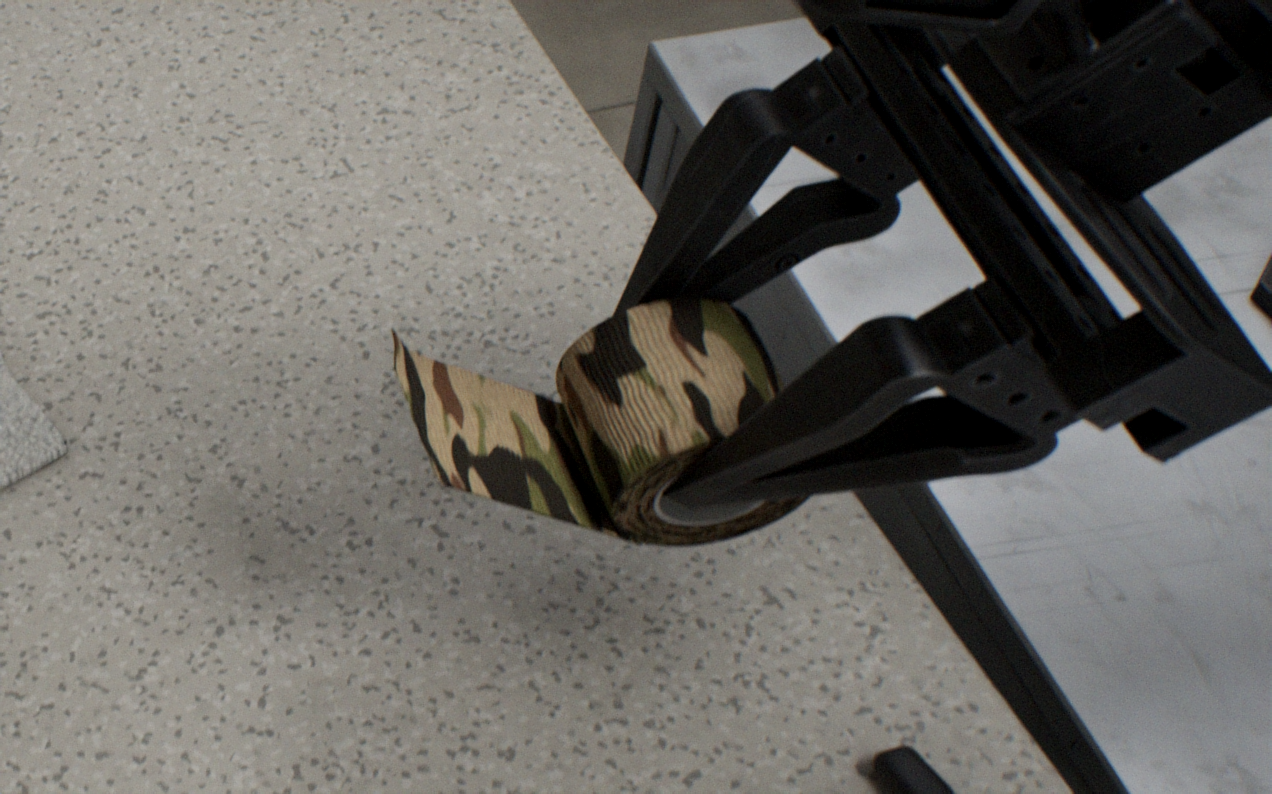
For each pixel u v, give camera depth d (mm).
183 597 586
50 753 553
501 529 595
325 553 593
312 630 575
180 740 553
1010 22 375
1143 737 604
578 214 685
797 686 551
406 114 727
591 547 588
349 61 750
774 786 531
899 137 454
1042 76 403
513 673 560
